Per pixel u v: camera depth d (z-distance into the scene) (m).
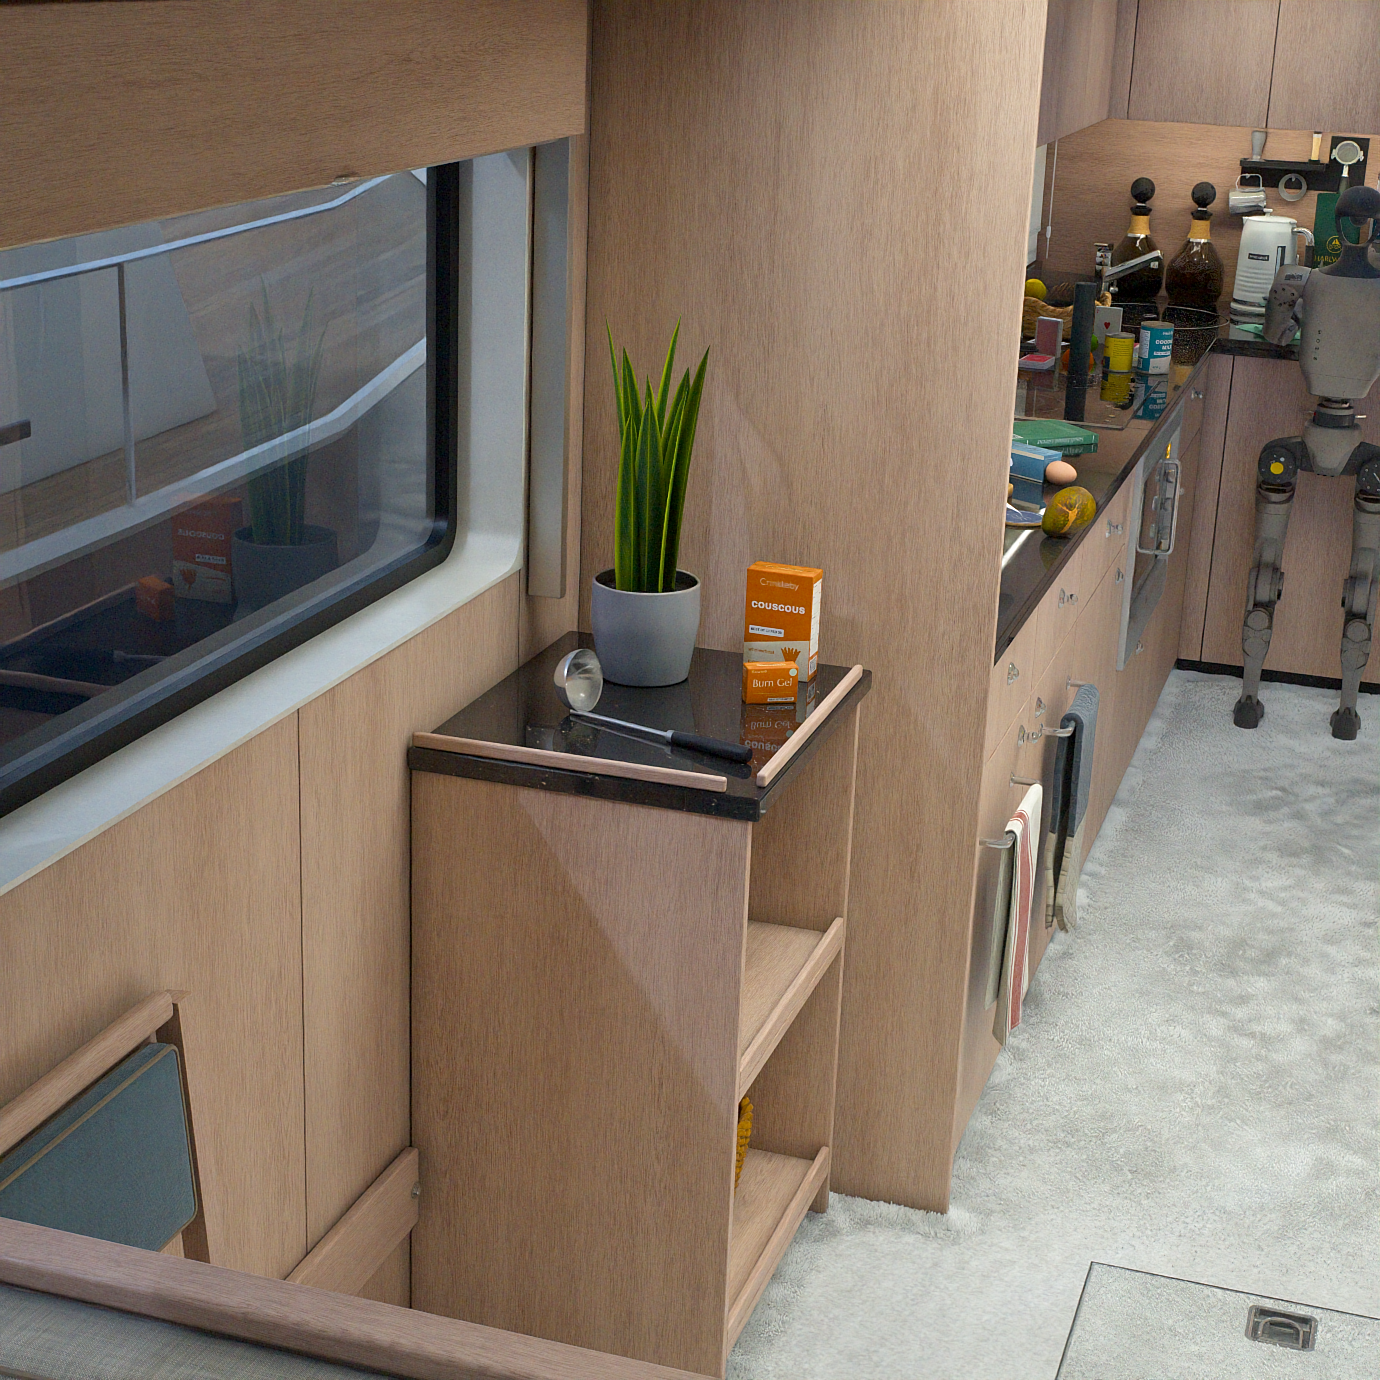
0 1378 1.618
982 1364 3.167
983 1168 3.669
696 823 2.802
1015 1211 3.550
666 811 2.810
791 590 3.163
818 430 3.231
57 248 5.867
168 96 2.042
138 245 6.219
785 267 3.179
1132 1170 3.682
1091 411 4.872
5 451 5.668
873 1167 3.539
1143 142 6.440
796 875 3.371
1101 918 4.625
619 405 3.070
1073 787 3.961
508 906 2.917
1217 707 5.925
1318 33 5.918
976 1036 3.674
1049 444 4.537
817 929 3.386
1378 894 4.793
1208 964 4.435
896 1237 3.466
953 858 3.353
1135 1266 3.416
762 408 3.247
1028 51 2.998
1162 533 5.302
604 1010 2.917
